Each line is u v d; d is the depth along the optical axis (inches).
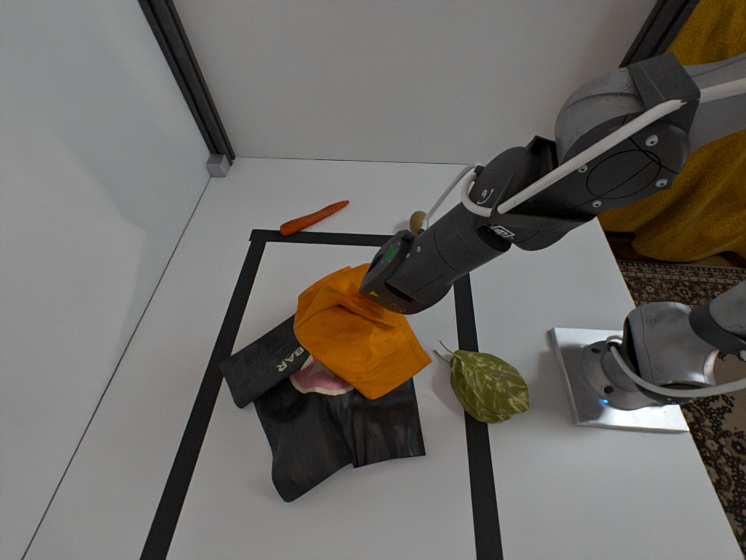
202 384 20.26
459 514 16.50
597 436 18.34
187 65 24.16
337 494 17.04
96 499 17.08
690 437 18.24
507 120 27.50
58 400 17.20
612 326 21.97
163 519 16.57
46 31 15.65
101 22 18.56
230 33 23.57
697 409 45.09
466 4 21.23
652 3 20.54
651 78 7.45
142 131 22.08
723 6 45.11
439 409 19.25
